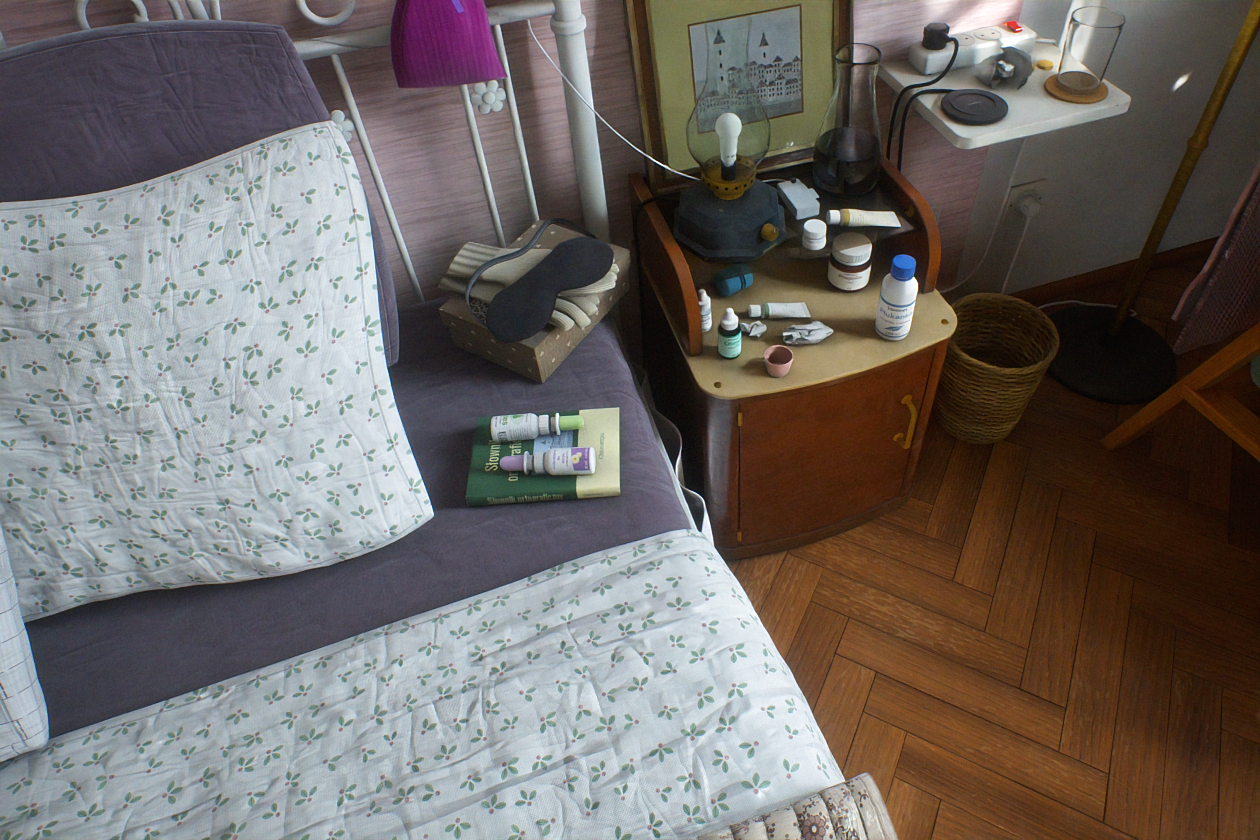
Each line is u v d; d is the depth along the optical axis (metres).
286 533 0.831
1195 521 1.440
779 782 0.693
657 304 1.298
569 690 0.759
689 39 1.141
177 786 0.720
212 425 0.803
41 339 0.761
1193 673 1.254
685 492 1.158
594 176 1.205
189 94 0.870
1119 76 1.495
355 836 0.674
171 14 0.954
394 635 0.820
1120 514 1.457
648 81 1.153
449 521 0.929
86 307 0.761
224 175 0.817
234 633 0.844
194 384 0.794
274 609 0.861
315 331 0.832
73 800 0.711
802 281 1.260
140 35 0.854
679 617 0.803
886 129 1.404
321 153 0.847
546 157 1.235
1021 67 1.236
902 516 1.475
